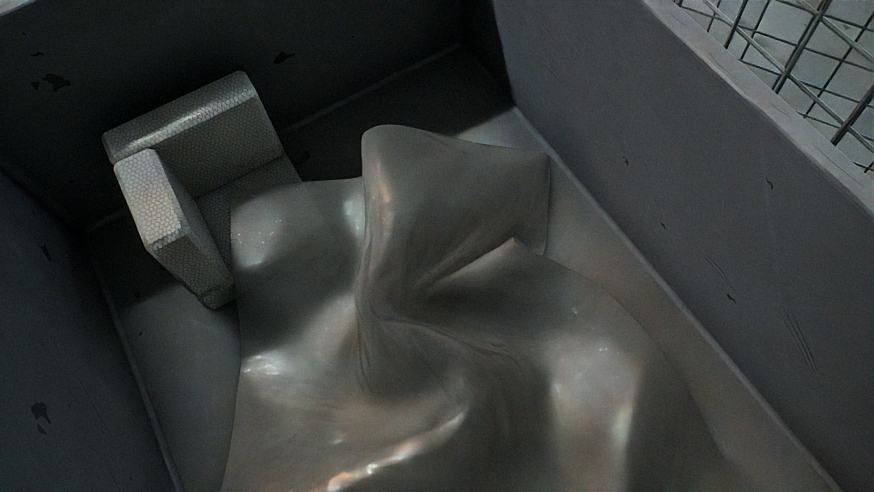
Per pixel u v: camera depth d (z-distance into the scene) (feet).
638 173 1.476
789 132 1.017
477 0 1.780
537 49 1.611
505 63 1.822
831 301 1.116
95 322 1.551
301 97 1.862
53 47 1.373
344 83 1.909
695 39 1.116
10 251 1.313
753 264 1.261
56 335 1.310
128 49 1.466
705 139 1.201
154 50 1.502
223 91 1.542
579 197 1.758
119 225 1.819
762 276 1.255
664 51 1.179
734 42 3.781
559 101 1.645
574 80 1.524
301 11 1.633
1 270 1.232
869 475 1.268
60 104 1.483
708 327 1.543
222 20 1.535
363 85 1.958
